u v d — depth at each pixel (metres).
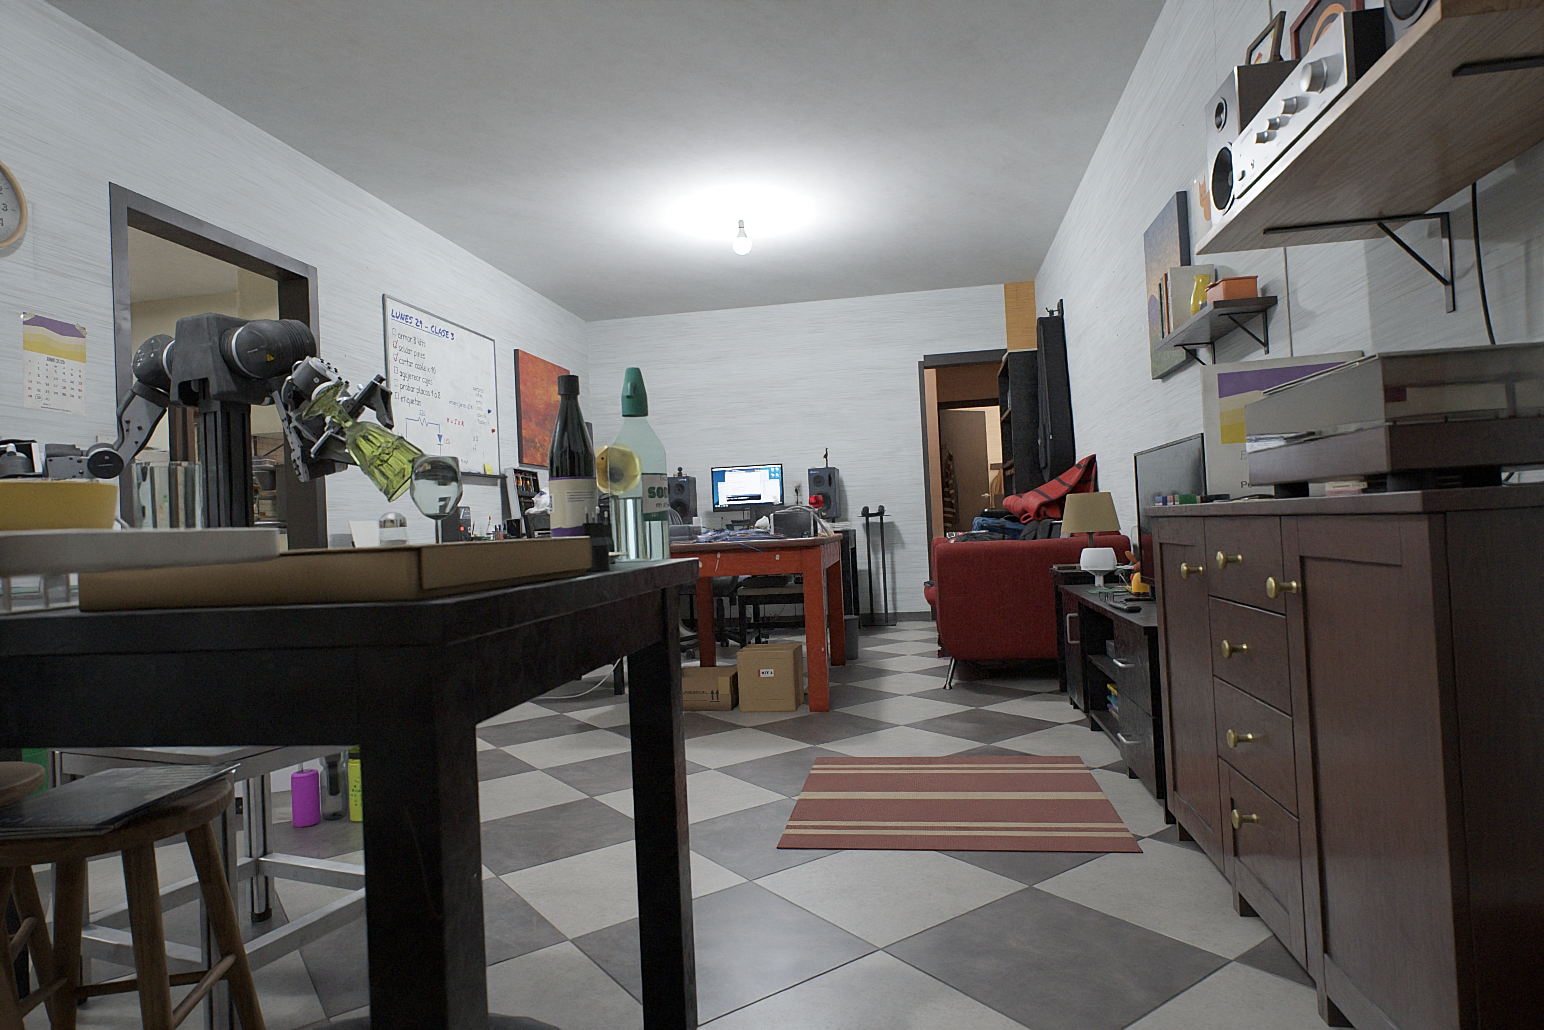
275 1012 1.539
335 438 1.466
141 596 0.761
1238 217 1.568
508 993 1.565
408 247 4.894
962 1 3.122
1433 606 0.978
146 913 1.135
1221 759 1.726
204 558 0.604
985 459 10.372
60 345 2.865
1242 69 1.616
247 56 3.248
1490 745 0.965
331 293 4.222
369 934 0.727
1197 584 1.838
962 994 1.489
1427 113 1.179
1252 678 1.536
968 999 1.473
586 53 3.340
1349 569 1.178
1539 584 0.959
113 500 0.634
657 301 6.970
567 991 1.562
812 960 1.630
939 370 9.927
